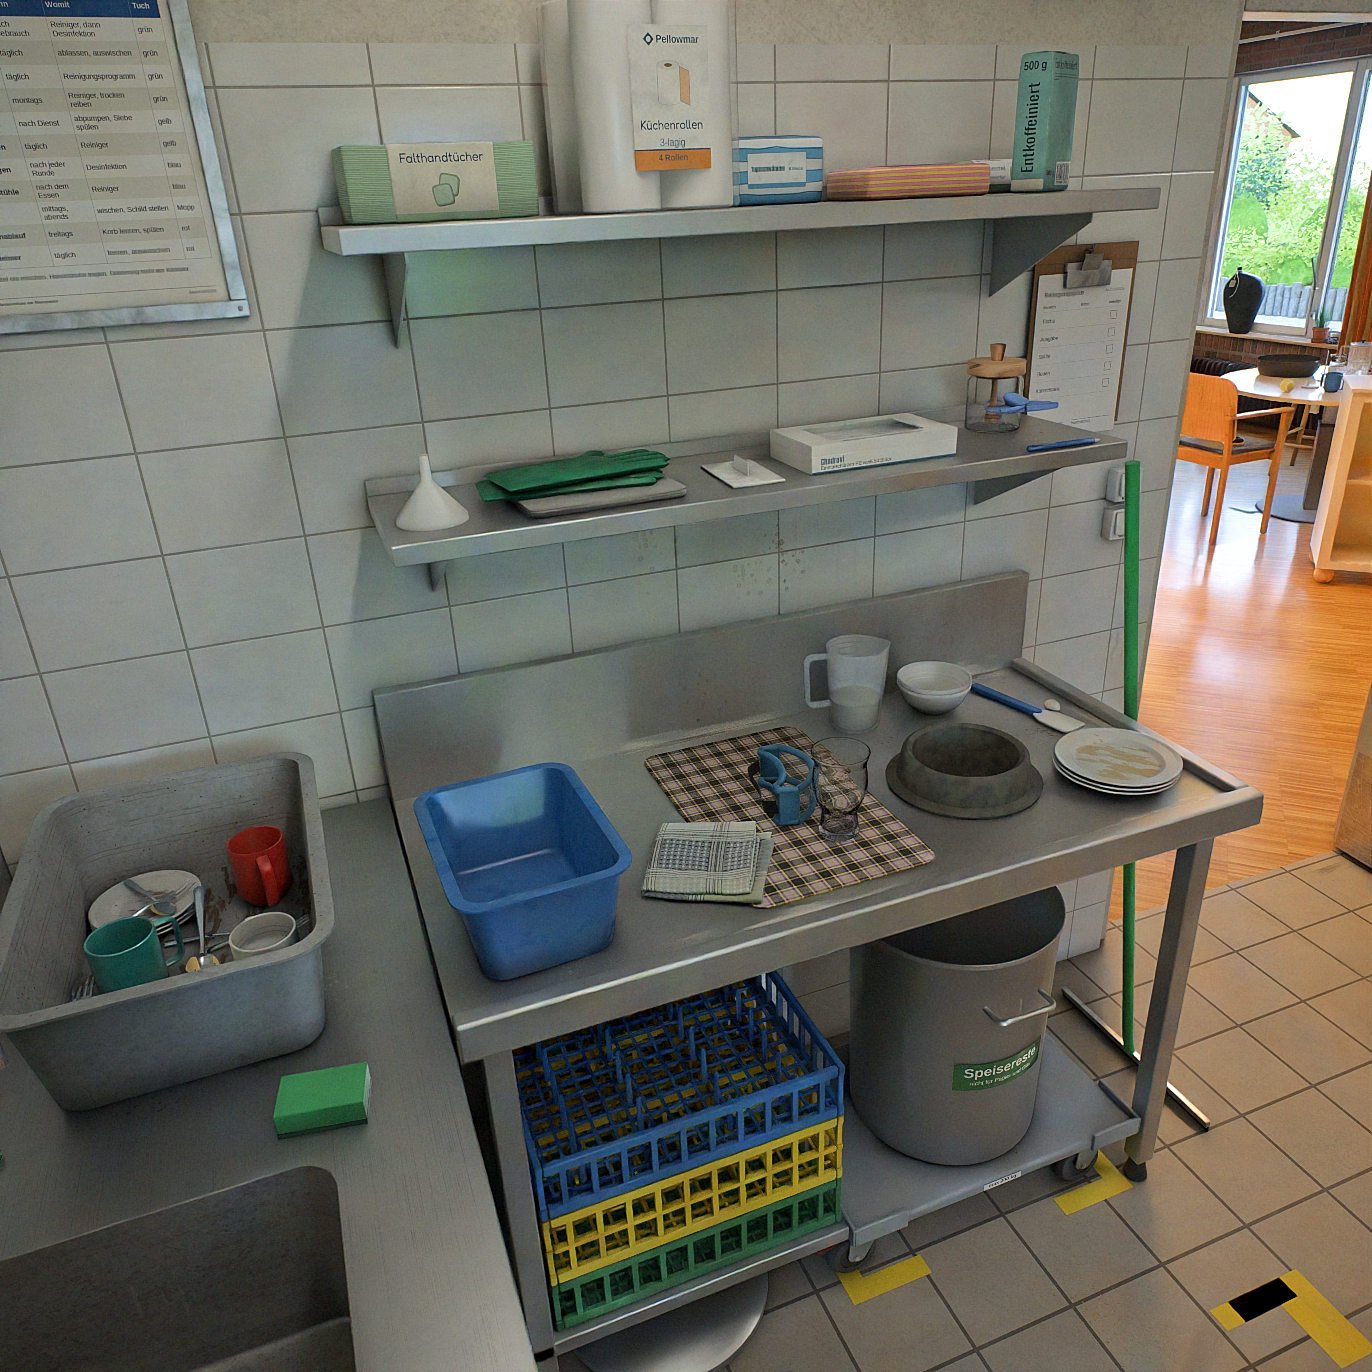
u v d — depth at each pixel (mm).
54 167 1337
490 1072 1389
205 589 1598
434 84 1460
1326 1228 1980
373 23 1408
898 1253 1970
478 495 1603
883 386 1890
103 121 1337
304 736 1741
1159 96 1874
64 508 1489
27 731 1582
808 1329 1846
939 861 1585
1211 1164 2118
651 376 1727
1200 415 5500
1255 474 6901
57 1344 1100
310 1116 1155
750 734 1975
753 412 1817
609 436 1739
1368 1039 2404
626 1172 1575
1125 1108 2043
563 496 1521
